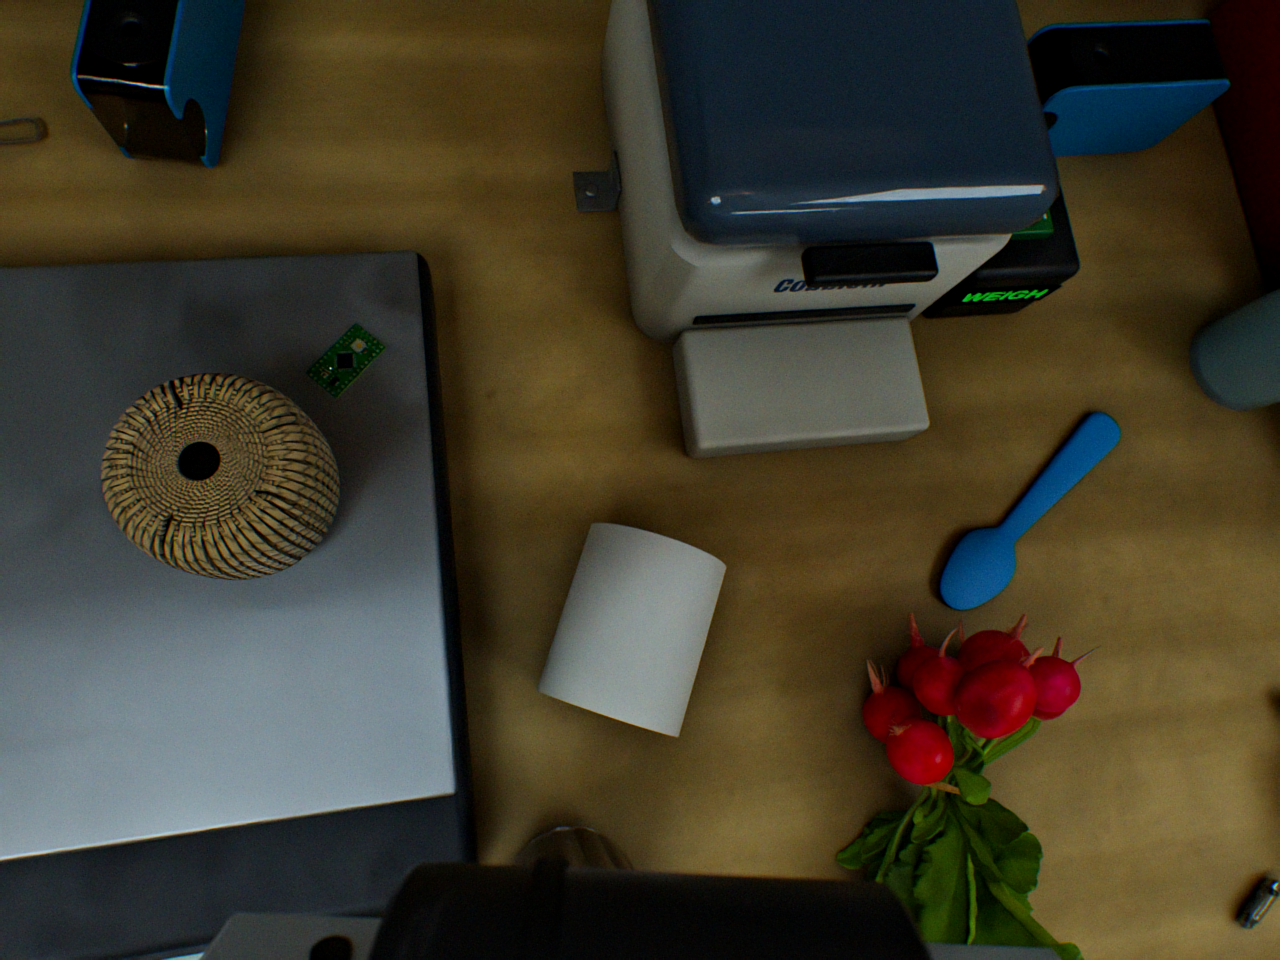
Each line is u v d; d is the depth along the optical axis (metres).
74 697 0.328
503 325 0.438
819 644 0.427
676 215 0.355
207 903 0.326
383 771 0.338
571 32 0.482
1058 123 0.472
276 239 0.430
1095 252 0.503
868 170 0.325
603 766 0.398
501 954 0.096
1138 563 0.463
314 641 0.345
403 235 0.441
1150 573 0.463
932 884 0.368
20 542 0.337
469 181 0.453
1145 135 0.503
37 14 0.437
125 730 0.328
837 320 0.438
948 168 0.331
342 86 0.454
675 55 0.332
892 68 0.337
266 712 0.337
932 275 0.351
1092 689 0.443
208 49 0.408
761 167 0.319
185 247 0.422
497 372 0.432
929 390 0.467
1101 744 0.437
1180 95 0.463
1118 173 0.519
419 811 0.345
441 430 0.386
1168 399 0.489
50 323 0.357
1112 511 0.468
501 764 0.392
